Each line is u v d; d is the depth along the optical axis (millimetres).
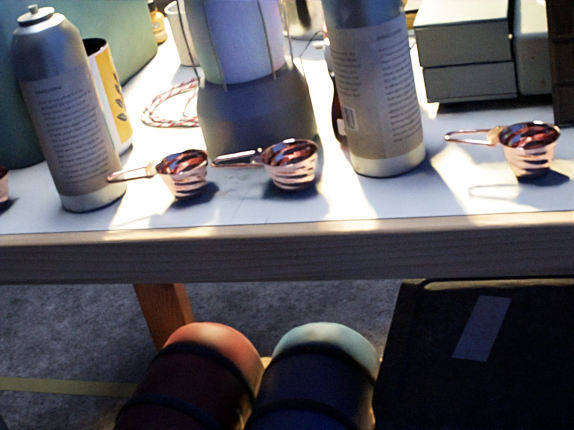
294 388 1243
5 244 797
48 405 1946
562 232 638
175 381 1314
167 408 1267
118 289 2337
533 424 980
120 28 1120
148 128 977
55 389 1994
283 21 1151
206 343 1390
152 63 1194
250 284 2227
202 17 774
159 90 1086
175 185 780
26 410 1944
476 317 1192
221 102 806
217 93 807
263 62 797
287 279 842
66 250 778
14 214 850
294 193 765
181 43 1125
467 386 1075
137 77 1153
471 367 1104
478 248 665
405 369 1129
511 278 1252
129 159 910
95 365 2050
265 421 1209
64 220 814
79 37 766
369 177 762
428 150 785
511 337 1139
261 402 1262
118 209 810
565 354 1085
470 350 1134
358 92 718
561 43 728
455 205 690
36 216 835
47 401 1960
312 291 2142
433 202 701
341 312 2040
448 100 837
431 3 856
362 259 698
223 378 1346
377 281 2121
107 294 2326
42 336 2207
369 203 722
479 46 800
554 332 1128
